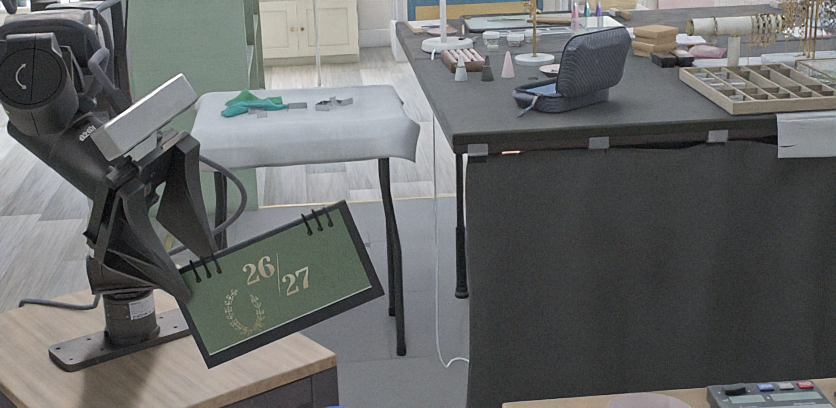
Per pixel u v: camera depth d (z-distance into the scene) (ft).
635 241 8.161
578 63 7.898
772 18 8.959
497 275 8.088
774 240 8.298
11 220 15.625
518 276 8.149
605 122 7.866
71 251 14.416
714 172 8.002
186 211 3.283
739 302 8.411
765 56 9.406
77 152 3.155
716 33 8.934
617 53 8.123
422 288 12.942
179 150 3.163
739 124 7.894
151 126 2.977
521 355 8.333
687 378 8.508
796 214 8.216
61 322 5.115
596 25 10.585
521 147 7.798
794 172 8.137
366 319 12.193
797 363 8.510
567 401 4.172
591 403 4.153
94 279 4.633
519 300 8.204
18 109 2.954
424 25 11.602
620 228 8.110
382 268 13.551
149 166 3.105
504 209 7.968
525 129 7.770
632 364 8.484
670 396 4.059
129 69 4.110
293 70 24.322
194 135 10.192
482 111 8.261
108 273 4.632
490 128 7.811
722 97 8.052
